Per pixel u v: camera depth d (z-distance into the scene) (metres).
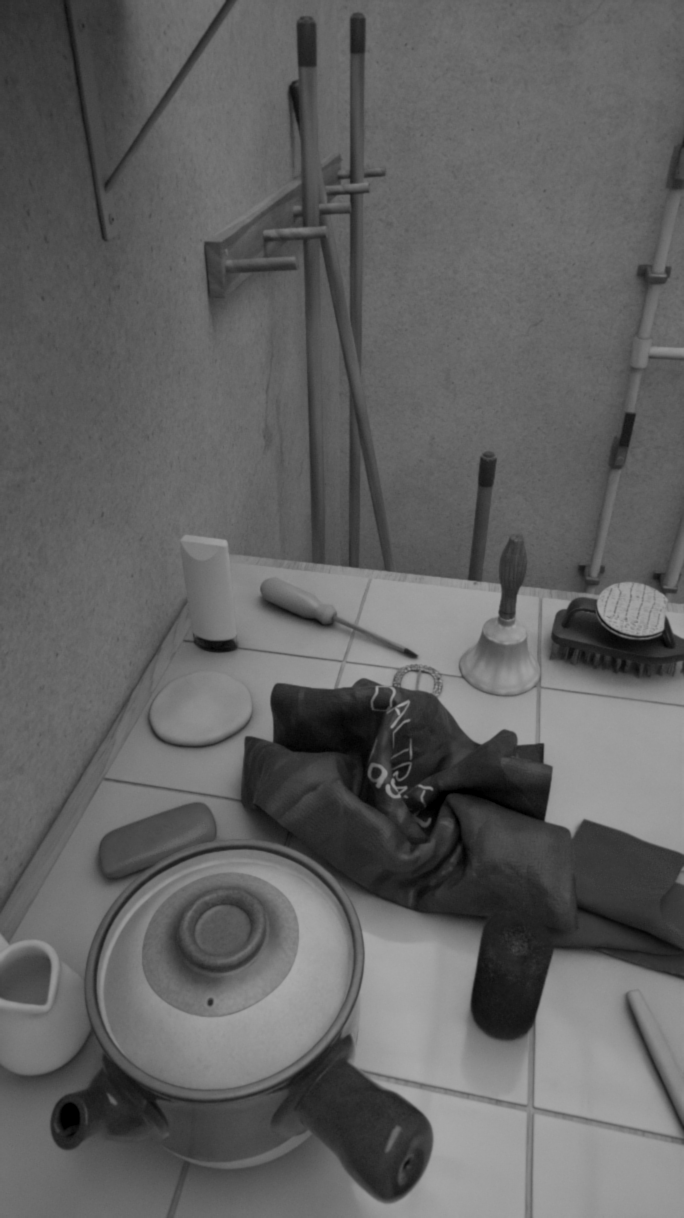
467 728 0.785
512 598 0.792
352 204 1.332
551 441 1.684
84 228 0.647
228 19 0.887
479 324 1.578
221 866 0.506
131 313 0.743
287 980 0.436
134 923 0.477
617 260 1.465
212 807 0.709
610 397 1.608
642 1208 0.473
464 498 1.799
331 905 0.501
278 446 1.292
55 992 0.497
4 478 0.581
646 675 0.845
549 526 1.797
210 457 0.992
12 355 0.573
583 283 1.498
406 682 0.838
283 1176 0.487
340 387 1.708
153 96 0.736
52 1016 0.503
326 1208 0.474
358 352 1.474
